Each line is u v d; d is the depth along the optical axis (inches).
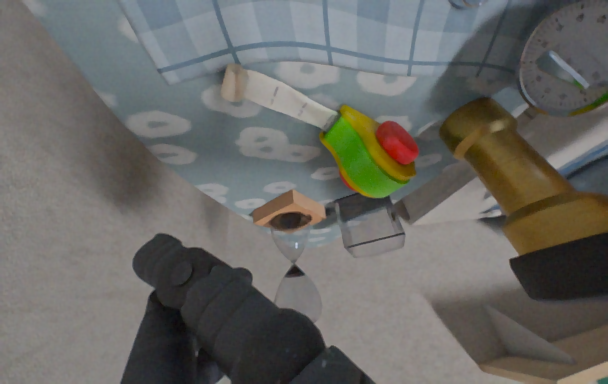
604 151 15.65
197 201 15.86
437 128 7.74
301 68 5.16
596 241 3.78
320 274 22.16
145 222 9.50
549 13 4.30
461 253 24.88
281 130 6.82
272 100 5.63
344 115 6.03
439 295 21.82
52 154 5.54
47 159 5.40
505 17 4.66
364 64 5.25
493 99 6.68
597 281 3.66
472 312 21.04
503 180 5.75
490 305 21.56
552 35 4.51
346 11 4.23
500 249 25.60
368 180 5.99
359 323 19.74
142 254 2.05
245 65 4.91
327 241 18.68
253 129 6.62
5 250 4.34
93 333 6.34
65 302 5.58
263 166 8.30
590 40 3.85
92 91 6.98
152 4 3.69
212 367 2.89
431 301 21.40
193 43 4.31
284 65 5.04
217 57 4.64
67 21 3.69
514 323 18.26
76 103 6.35
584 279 3.81
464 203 21.65
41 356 4.81
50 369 4.97
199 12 3.90
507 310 21.37
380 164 5.64
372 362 18.01
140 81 4.86
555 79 4.72
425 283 22.45
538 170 5.23
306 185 9.98
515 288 22.82
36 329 4.78
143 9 3.73
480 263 24.30
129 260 8.28
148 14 3.80
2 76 4.44
